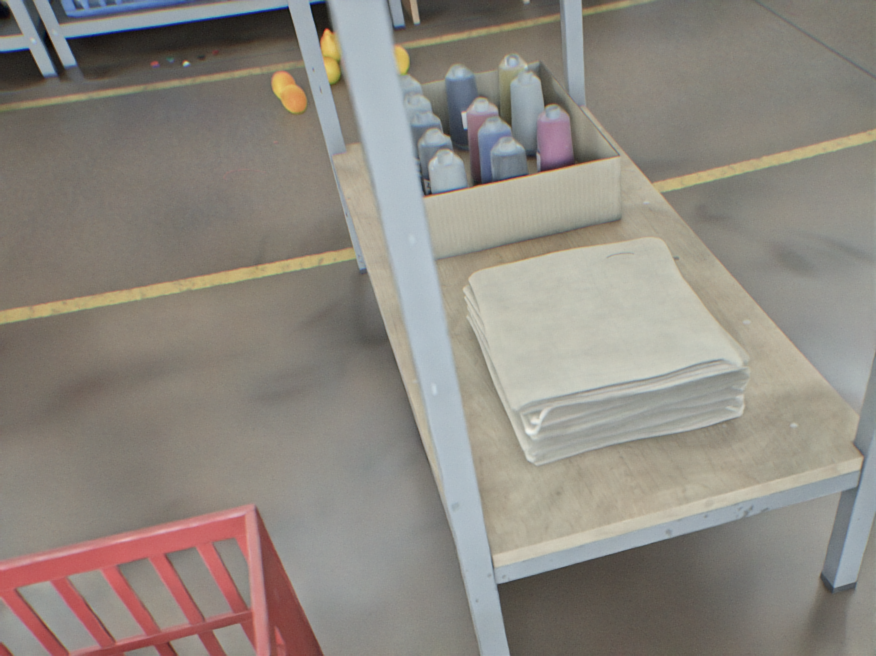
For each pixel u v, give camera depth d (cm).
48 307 176.4
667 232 133.0
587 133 141.8
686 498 93.4
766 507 96.8
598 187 132.2
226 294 175.9
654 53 246.0
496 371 108.5
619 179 132.4
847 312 154.7
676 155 202.9
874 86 217.5
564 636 110.7
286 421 146.3
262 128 231.5
